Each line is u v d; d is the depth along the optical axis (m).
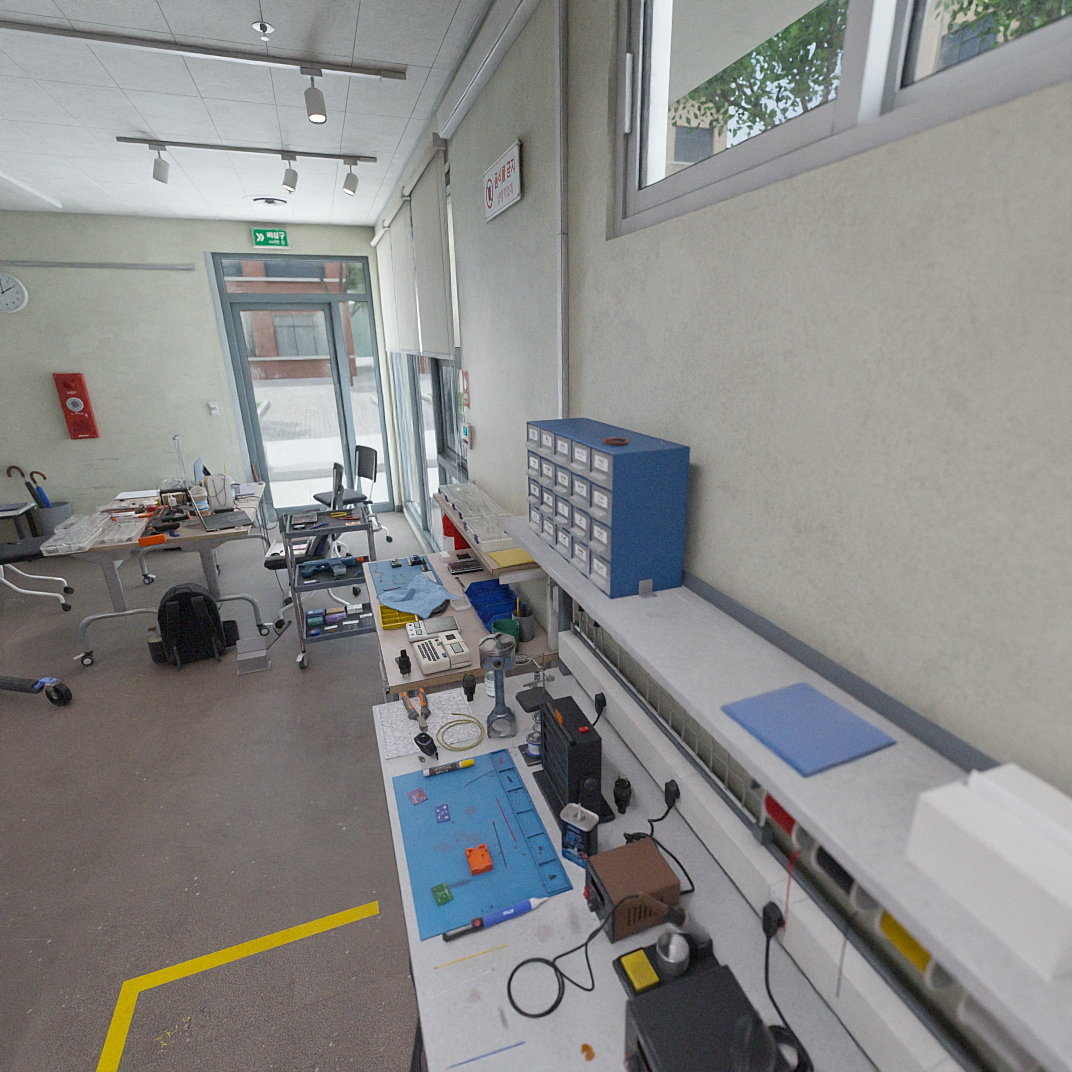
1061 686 0.624
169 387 5.499
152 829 2.343
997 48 0.682
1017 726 0.671
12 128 2.998
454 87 2.295
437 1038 0.936
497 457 2.586
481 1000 0.987
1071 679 0.615
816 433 0.887
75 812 2.440
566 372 1.726
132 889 2.091
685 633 1.032
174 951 1.875
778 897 0.972
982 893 0.520
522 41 1.742
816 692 0.848
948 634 0.733
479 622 2.328
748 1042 0.620
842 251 0.805
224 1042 1.632
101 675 3.440
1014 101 0.599
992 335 0.643
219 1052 1.609
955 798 0.560
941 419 0.706
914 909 0.537
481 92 2.152
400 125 3.012
